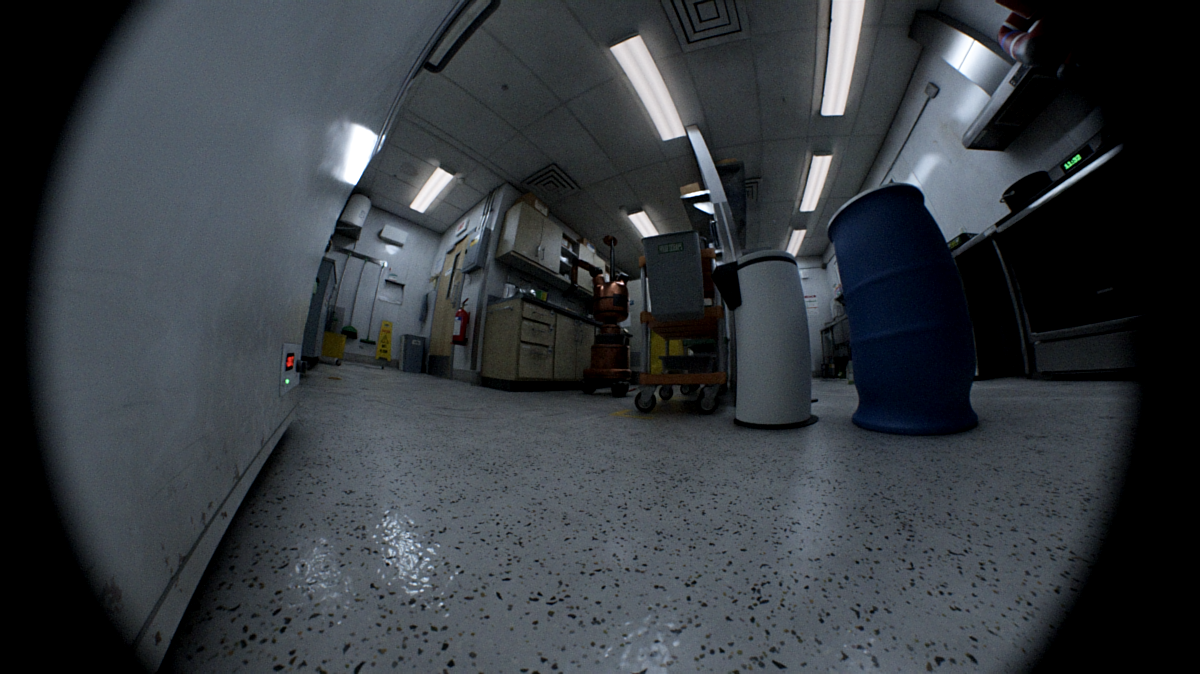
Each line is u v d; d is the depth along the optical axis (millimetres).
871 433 307
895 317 283
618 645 67
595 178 2708
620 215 3500
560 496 328
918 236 194
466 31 176
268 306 112
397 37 81
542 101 1552
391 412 644
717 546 170
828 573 66
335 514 119
